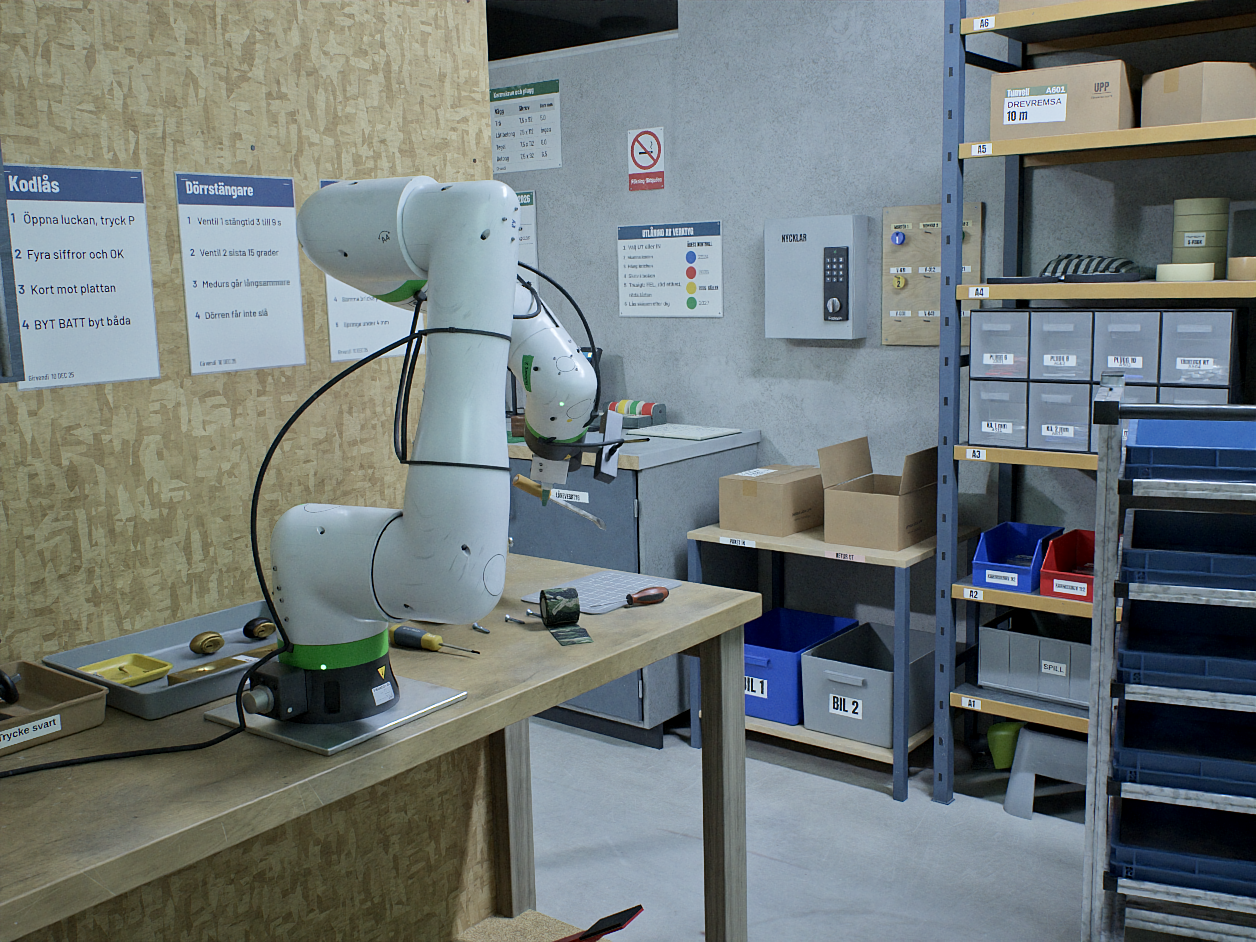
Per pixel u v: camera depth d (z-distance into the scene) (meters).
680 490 3.710
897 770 3.319
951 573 3.207
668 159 4.098
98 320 1.738
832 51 3.684
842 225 3.639
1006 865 2.962
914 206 3.578
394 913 2.272
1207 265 2.808
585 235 4.359
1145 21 3.046
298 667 1.497
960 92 3.022
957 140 3.032
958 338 3.127
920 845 3.075
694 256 4.081
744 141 3.912
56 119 1.671
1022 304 3.442
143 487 1.813
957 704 3.244
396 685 1.594
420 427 1.447
